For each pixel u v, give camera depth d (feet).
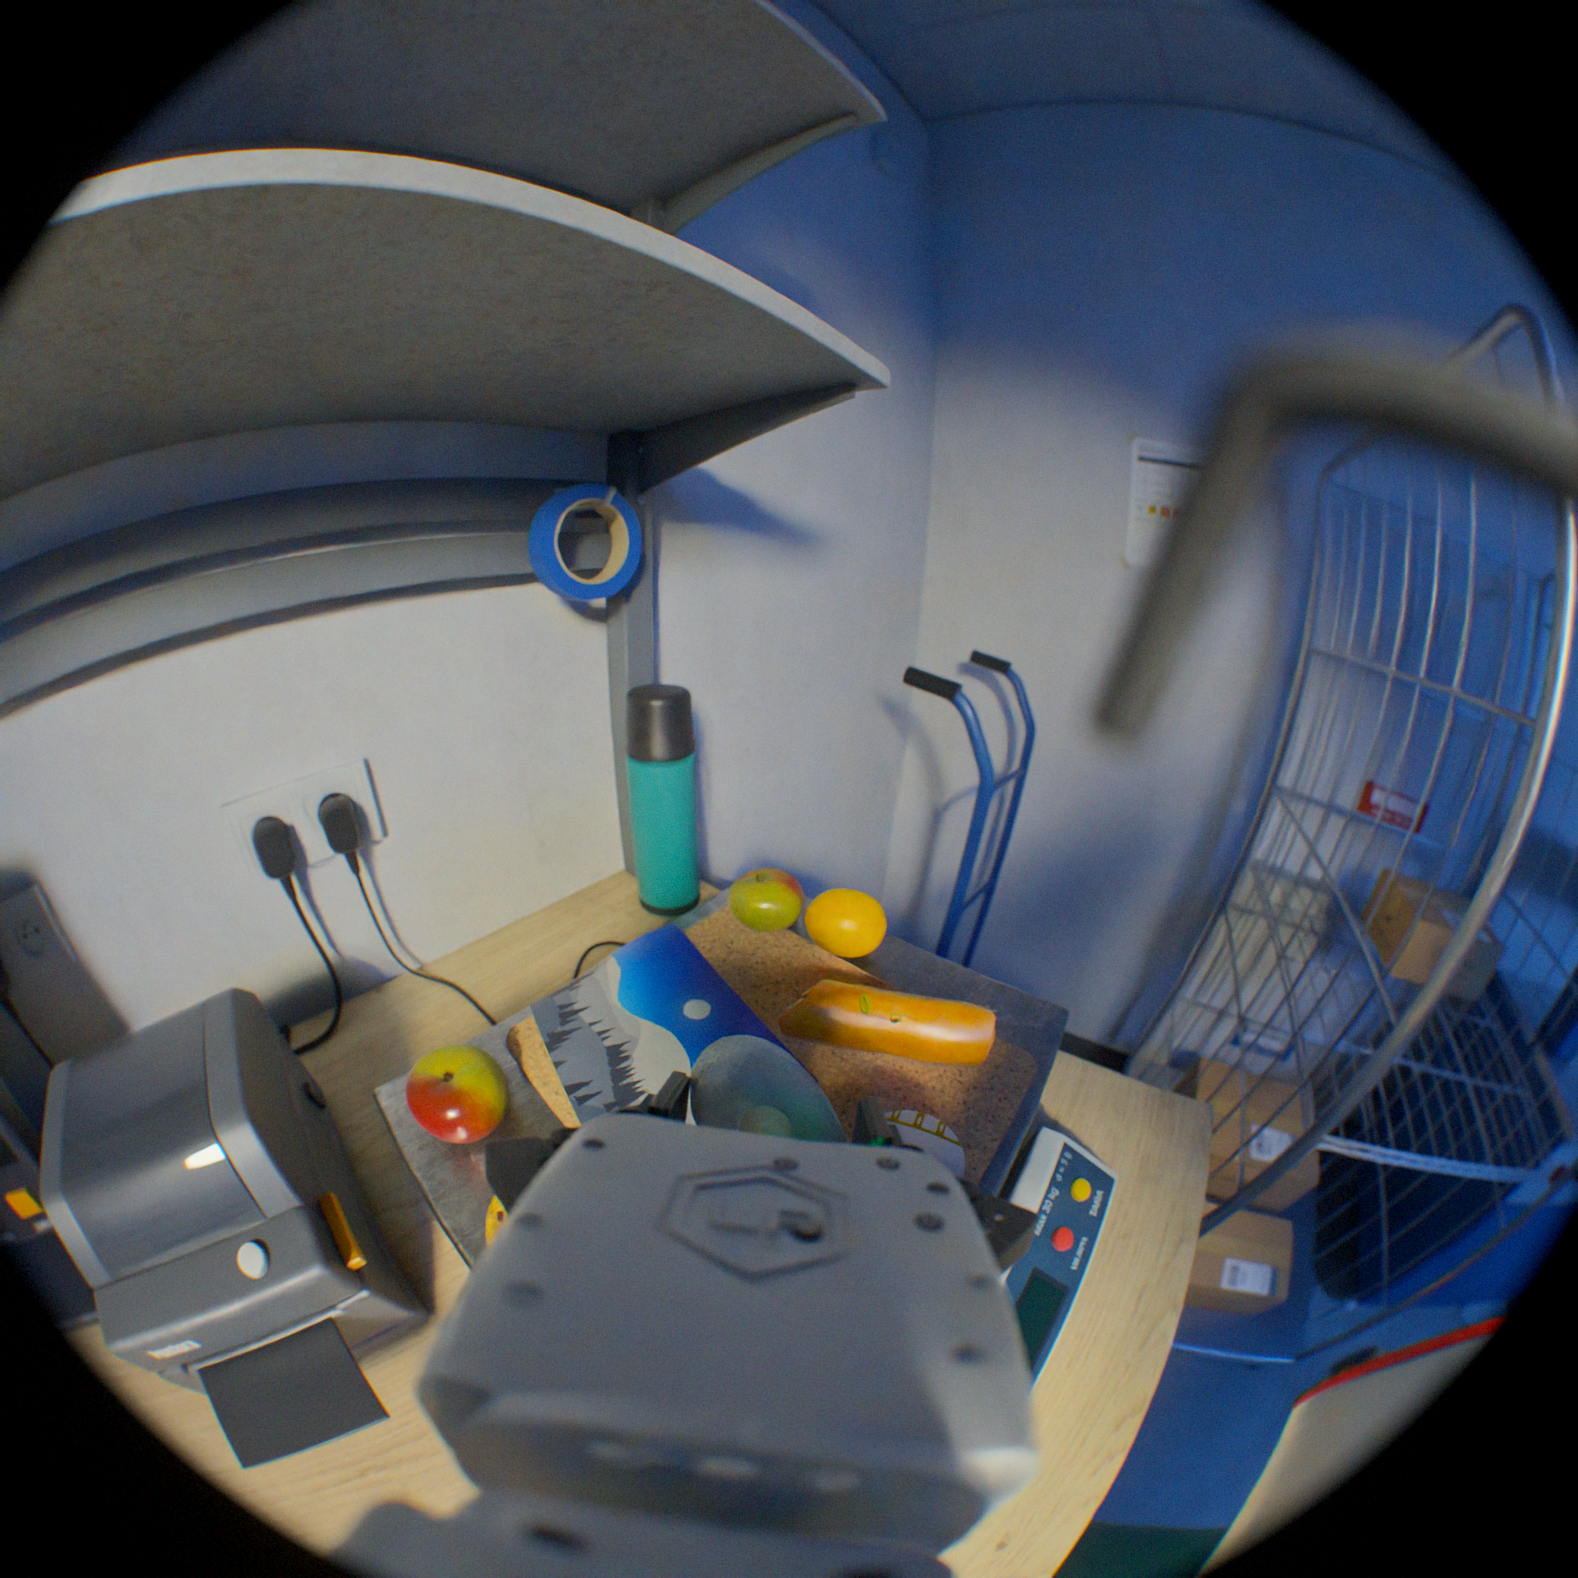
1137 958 3.593
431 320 0.520
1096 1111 1.062
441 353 0.655
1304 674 2.126
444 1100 0.682
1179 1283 0.516
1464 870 1.392
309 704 1.056
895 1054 0.993
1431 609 0.751
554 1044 0.999
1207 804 2.990
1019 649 3.678
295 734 1.038
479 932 1.708
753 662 2.599
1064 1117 1.066
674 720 1.632
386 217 0.233
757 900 1.388
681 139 0.741
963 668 4.022
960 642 3.972
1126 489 2.764
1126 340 2.284
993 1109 0.878
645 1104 0.514
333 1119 0.837
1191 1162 0.819
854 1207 0.268
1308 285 1.075
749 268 1.686
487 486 1.216
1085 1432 0.258
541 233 0.374
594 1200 0.239
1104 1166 0.819
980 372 3.075
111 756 0.547
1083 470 2.912
